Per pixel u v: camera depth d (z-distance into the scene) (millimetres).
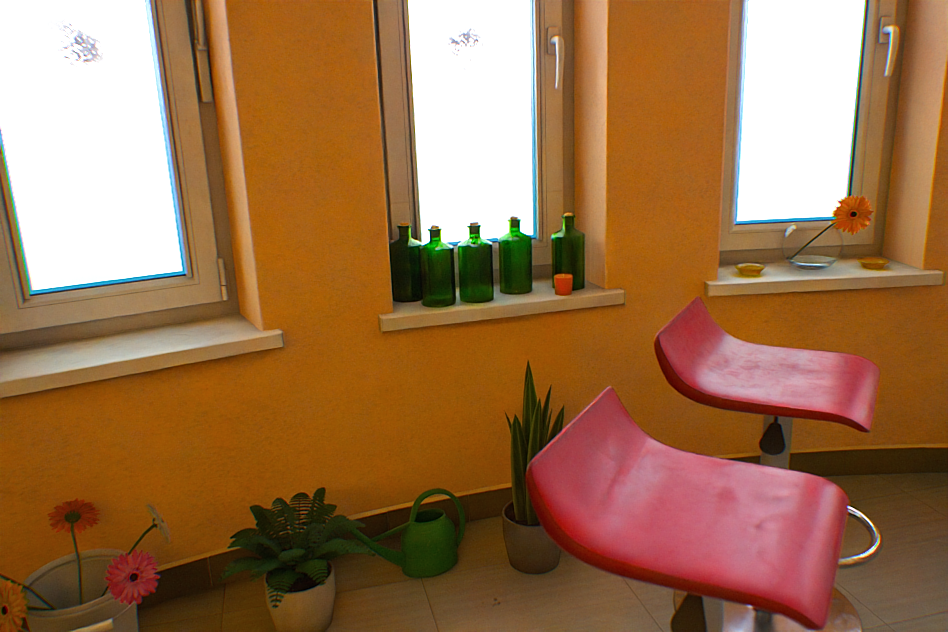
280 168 1727
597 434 1216
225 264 1918
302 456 1905
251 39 1643
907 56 2146
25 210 1689
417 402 1987
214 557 1854
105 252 1784
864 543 1943
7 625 1351
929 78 2058
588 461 1160
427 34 1964
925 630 1628
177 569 1816
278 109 1697
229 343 1727
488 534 2048
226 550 1867
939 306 2154
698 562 990
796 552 1006
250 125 1681
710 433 2221
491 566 1908
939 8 2004
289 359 1835
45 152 1684
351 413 1929
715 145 2004
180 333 1801
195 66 1789
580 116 2084
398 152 1994
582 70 2041
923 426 2249
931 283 2100
